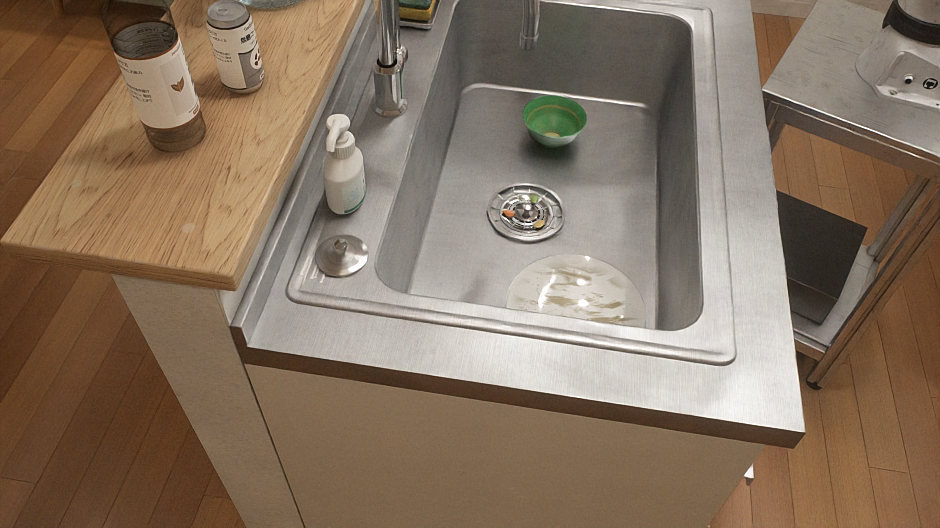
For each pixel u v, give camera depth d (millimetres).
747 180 1098
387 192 1060
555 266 1212
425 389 909
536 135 1359
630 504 1063
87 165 868
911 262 1484
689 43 1320
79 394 1802
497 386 878
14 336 1898
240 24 882
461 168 1370
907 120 1373
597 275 1206
